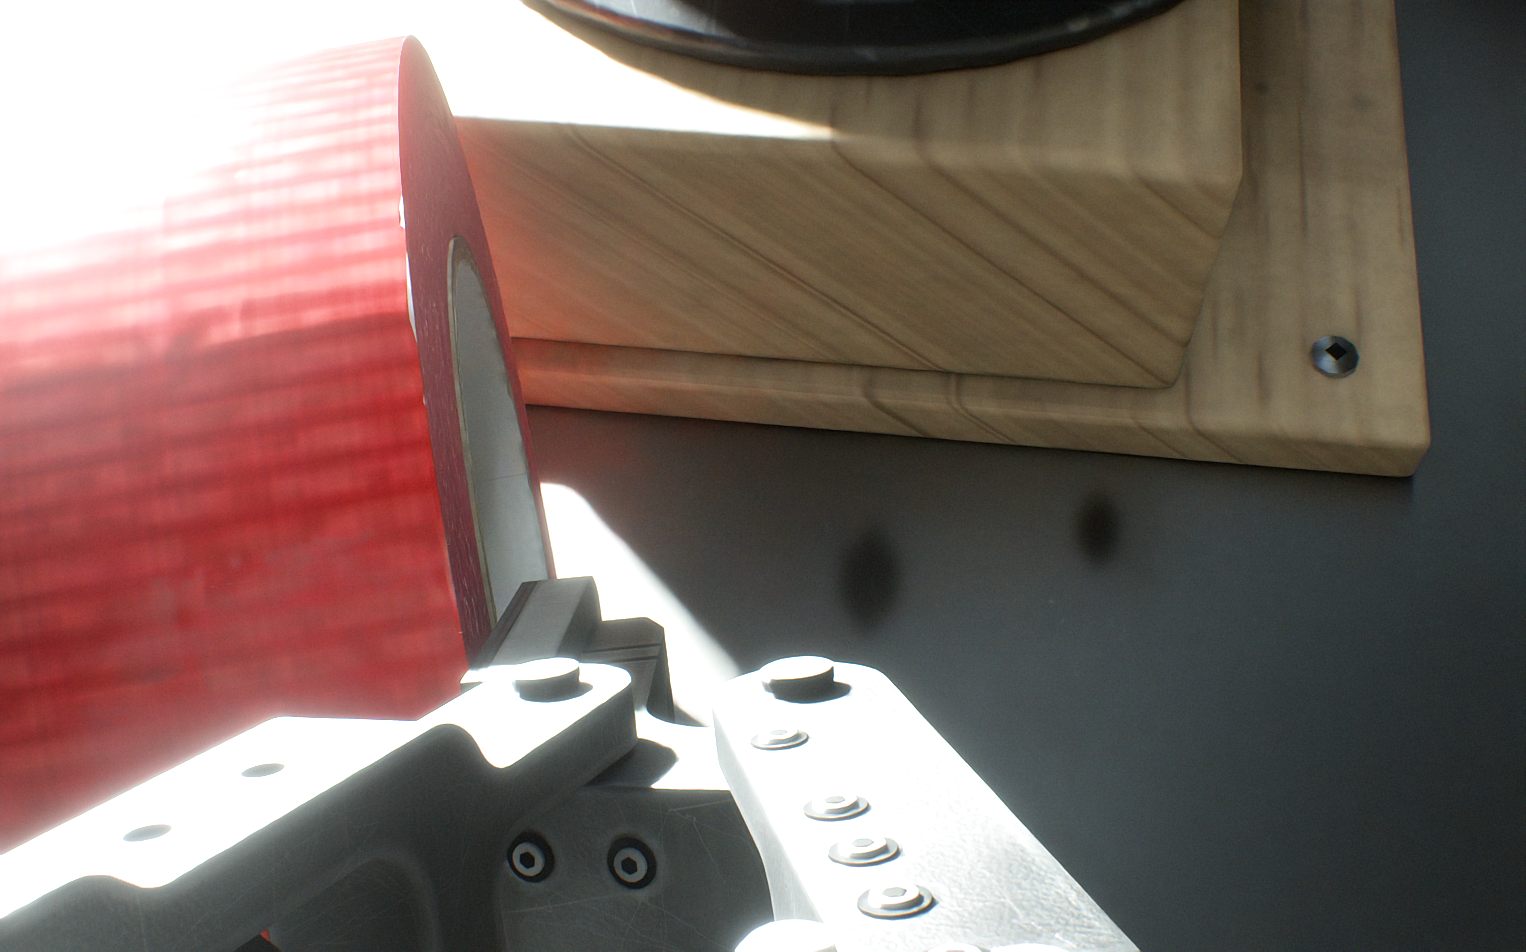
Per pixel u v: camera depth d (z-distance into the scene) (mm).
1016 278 252
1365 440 270
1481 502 276
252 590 140
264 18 341
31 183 158
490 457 239
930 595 272
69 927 74
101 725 139
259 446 142
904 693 264
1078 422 275
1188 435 274
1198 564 272
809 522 279
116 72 336
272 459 142
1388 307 281
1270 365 276
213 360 145
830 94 238
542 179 246
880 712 108
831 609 271
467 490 164
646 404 287
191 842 84
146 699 139
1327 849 249
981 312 261
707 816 113
